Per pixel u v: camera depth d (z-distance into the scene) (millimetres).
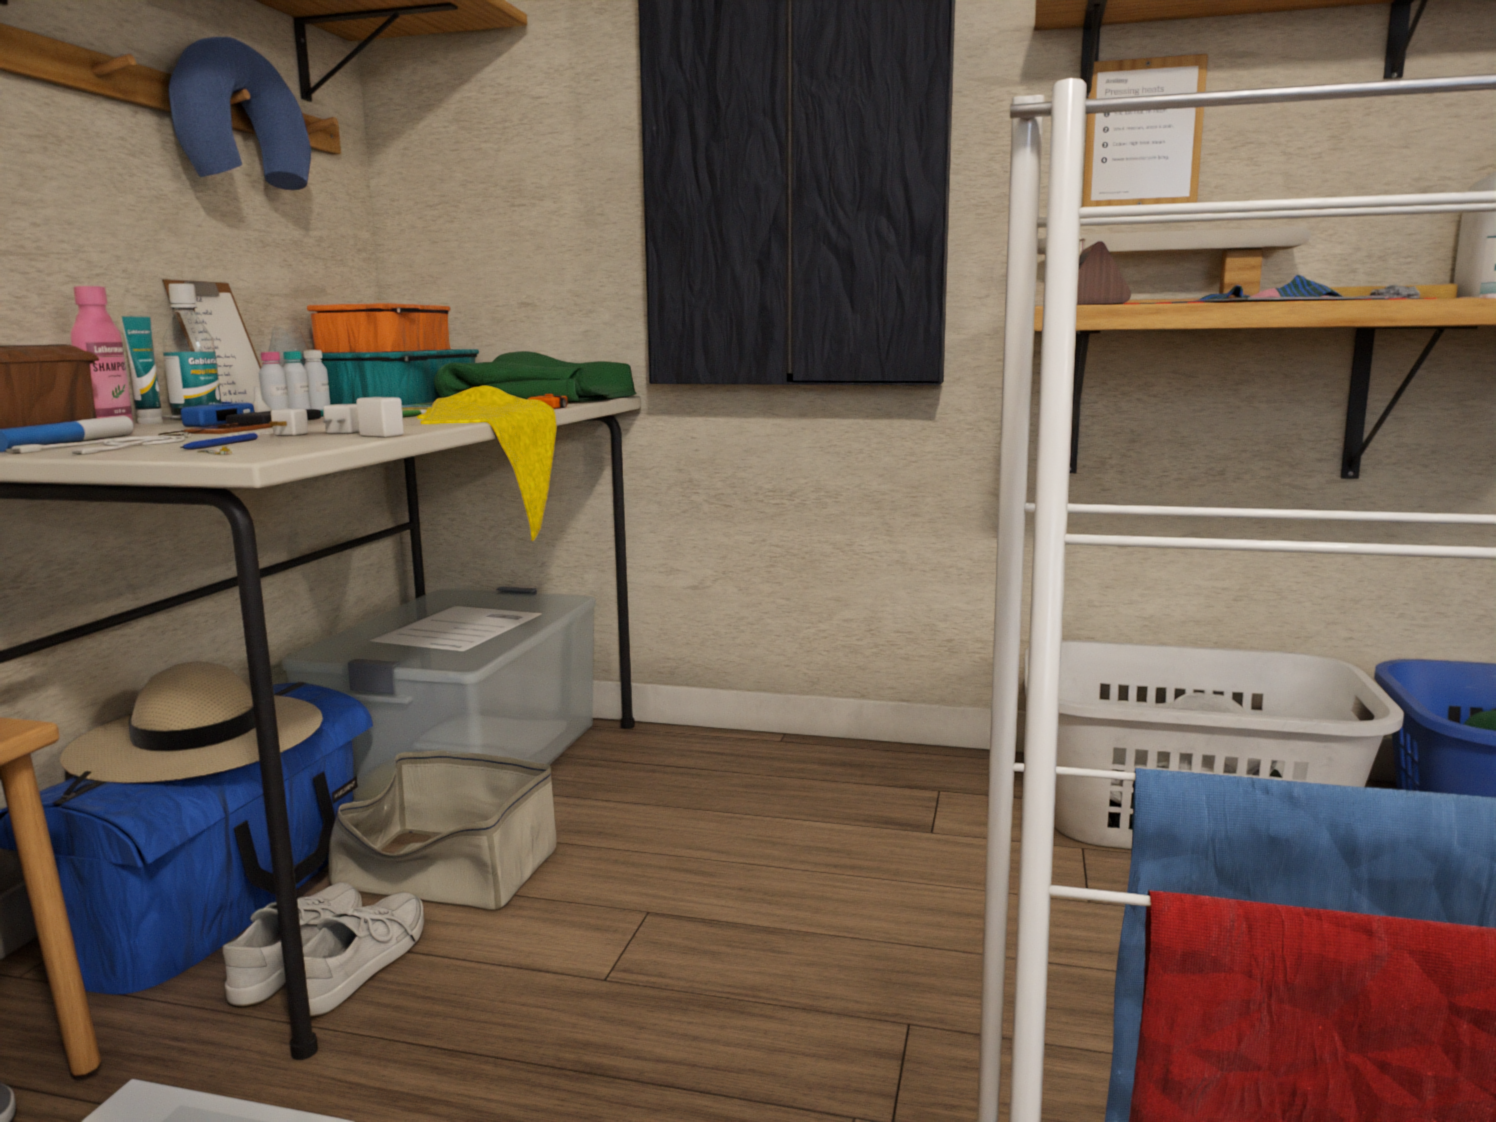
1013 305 657
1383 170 1854
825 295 2014
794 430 2208
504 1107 1222
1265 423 1985
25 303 1535
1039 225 641
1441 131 1821
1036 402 2078
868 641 2265
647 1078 1266
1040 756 602
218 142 1737
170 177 1785
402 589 2513
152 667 1790
